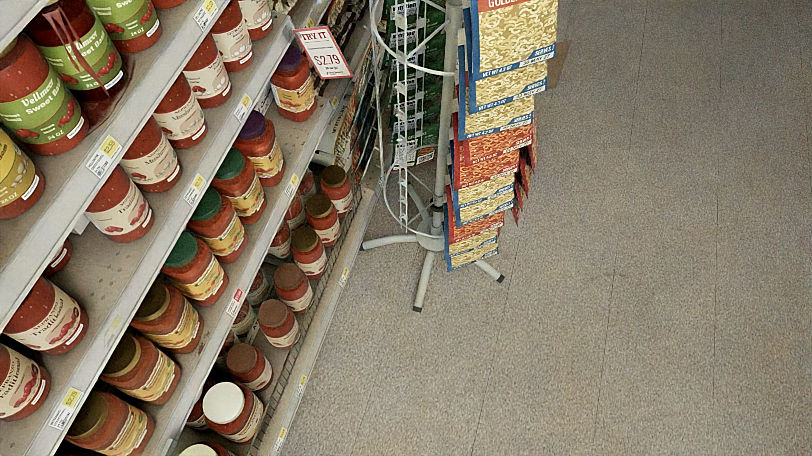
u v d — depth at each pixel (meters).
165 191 0.993
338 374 1.597
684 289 1.731
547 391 1.574
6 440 0.783
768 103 2.114
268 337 1.401
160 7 0.886
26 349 0.849
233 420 1.218
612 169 1.960
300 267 1.524
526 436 1.513
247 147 1.164
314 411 1.546
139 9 0.798
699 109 2.099
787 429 1.523
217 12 0.939
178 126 0.986
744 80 2.174
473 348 1.636
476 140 1.020
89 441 0.868
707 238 1.821
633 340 1.648
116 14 0.781
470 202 1.185
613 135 2.036
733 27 2.325
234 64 1.120
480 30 0.808
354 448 1.497
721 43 2.277
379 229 1.837
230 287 1.161
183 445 1.359
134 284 0.916
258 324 1.498
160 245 0.959
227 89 1.083
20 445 0.780
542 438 1.511
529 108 0.988
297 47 1.305
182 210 0.997
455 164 1.078
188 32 0.888
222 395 1.217
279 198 1.272
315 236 1.462
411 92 1.417
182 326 1.020
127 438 0.938
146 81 0.824
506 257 1.786
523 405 1.554
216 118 1.078
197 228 1.067
